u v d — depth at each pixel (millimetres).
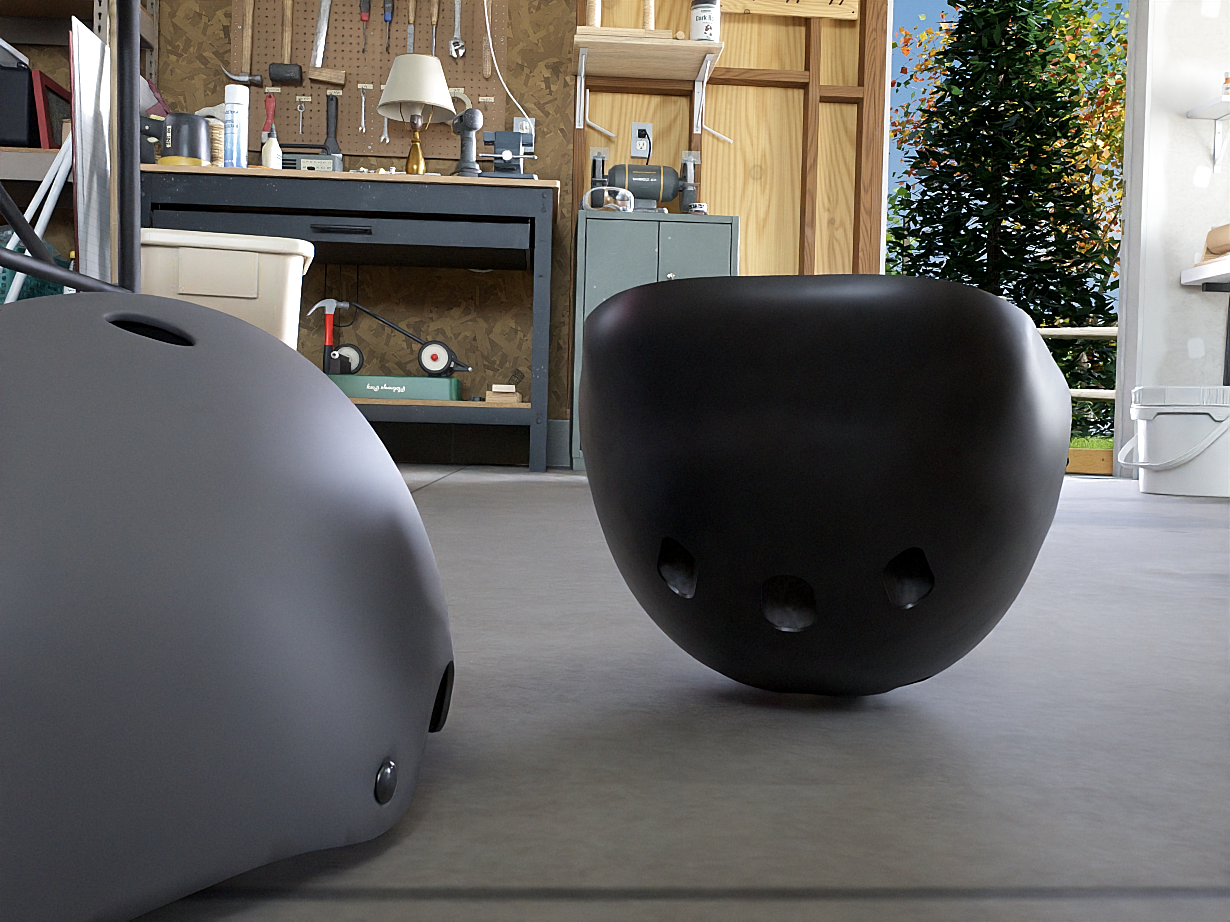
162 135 3417
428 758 431
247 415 321
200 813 269
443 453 4077
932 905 307
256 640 286
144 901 262
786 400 424
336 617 313
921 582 451
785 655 475
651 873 324
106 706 257
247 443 313
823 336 416
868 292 413
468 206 3426
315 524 318
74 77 3245
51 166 3467
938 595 450
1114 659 666
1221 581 1069
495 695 536
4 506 262
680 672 598
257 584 291
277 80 3936
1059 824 375
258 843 282
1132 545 1435
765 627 462
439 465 3828
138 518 275
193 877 269
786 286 420
